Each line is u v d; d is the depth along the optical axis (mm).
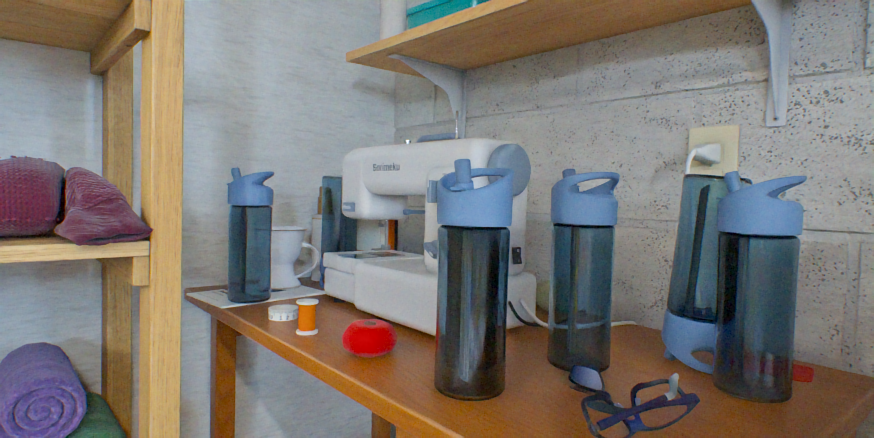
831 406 525
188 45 1044
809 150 682
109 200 656
